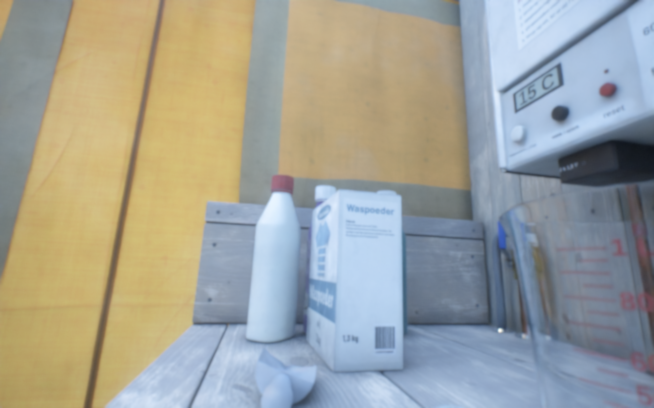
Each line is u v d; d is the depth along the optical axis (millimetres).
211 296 649
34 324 643
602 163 366
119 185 729
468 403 297
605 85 343
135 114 769
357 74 899
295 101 839
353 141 855
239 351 446
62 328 651
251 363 393
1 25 747
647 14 317
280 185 576
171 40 829
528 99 452
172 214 740
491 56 529
